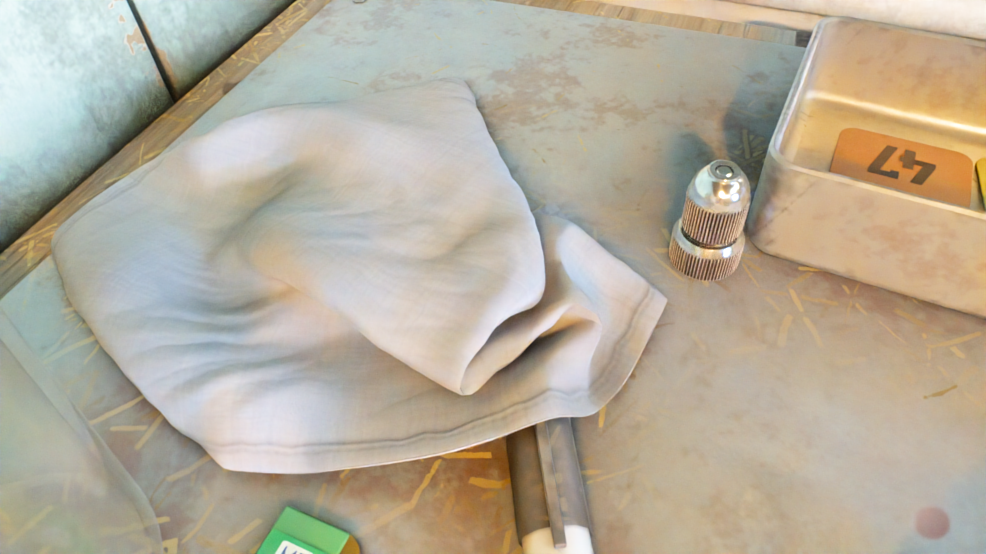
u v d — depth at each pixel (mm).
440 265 204
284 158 260
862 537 170
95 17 275
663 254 237
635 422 195
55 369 217
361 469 189
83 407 207
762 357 207
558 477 167
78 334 227
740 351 209
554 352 186
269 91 317
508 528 176
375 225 221
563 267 209
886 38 256
